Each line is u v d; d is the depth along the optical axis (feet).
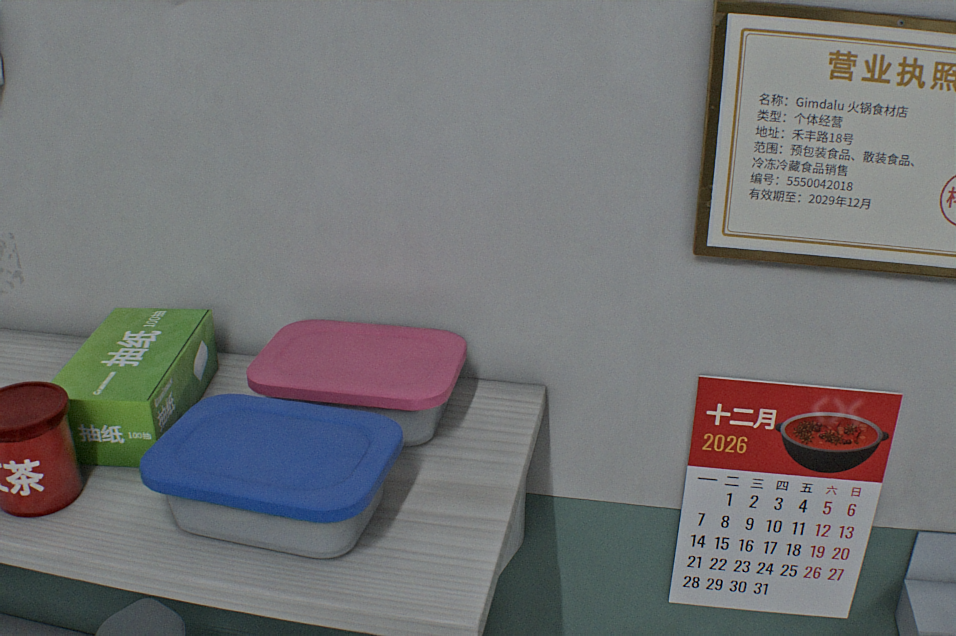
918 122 2.652
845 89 2.656
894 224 2.789
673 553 3.487
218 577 2.325
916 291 2.916
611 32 2.768
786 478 3.252
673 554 3.488
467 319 3.241
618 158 2.922
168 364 2.874
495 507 2.633
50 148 3.259
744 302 3.039
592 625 3.697
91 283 3.462
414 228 3.139
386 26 2.879
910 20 2.543
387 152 3.047
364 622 2.259
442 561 2.414
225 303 3.388
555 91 2.872
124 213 3.313
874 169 2.734
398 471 2.787
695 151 2.869
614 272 3.078
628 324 3.143
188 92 3.080
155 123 3.147
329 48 2.938
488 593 2.317
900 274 2.904
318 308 3.327
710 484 3.315
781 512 3.311
